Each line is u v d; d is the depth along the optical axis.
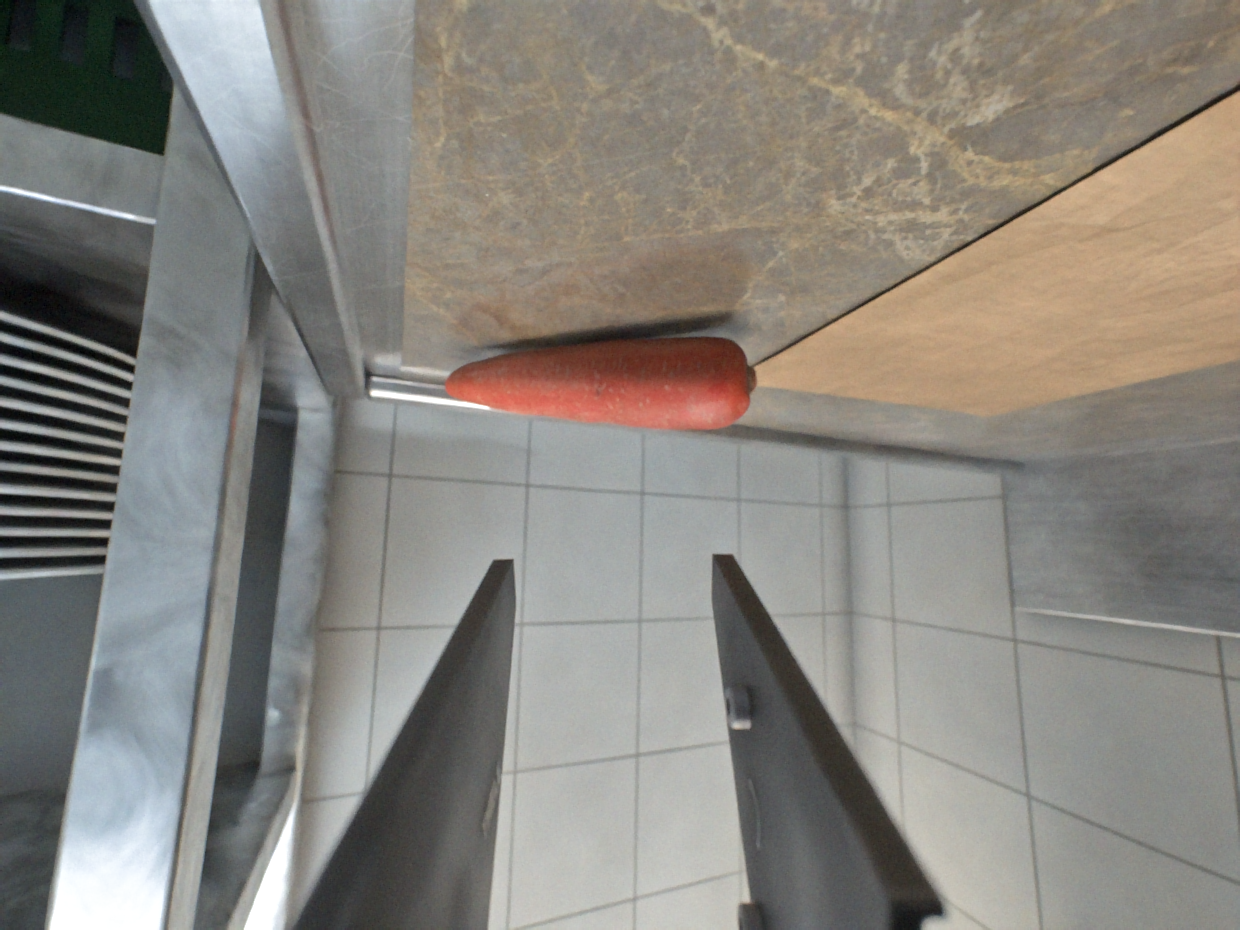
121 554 0.189
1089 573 0.502
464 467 0.590
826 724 0.060
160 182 0.209
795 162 0.131
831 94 0.111
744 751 0.086
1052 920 0.531
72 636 0.452
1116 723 0.494
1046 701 0.545
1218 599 0.426
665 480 0.686
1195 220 0.149
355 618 0.532
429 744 0.059
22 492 0.250
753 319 0.223
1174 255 0.166
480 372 0.261
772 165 0.133
